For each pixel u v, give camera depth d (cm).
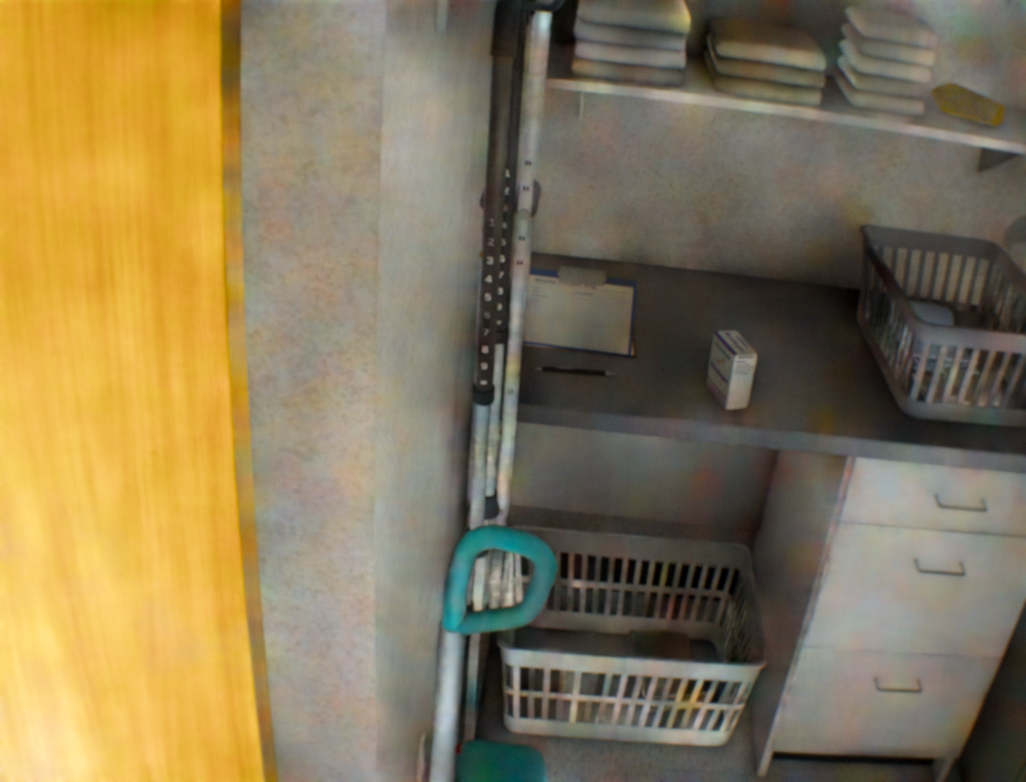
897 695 224.5
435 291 145.3
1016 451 193.7
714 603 294.0
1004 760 215.9
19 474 89.7
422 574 164.1
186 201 77.0
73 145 75.6
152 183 76.5
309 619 121.4
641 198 246.7
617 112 238.1
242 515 90.4
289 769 133.6
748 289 245.7
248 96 94.6
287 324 104.7
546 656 234.6
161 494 89.1
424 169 123.2
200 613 94.7
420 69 112.0
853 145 236.3
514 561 295.0
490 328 140.4
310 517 114.8
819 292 247.7
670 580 293.7
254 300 103.8
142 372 83.8
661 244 251.3
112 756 105.4
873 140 235.3
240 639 95.7
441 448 173.2
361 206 98.6
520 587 276.5
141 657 98.1
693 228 248.8
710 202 245.6
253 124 95.8
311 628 122.0
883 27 199.2
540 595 134.9
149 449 87.1
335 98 94.2
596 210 248.9
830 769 243.3
